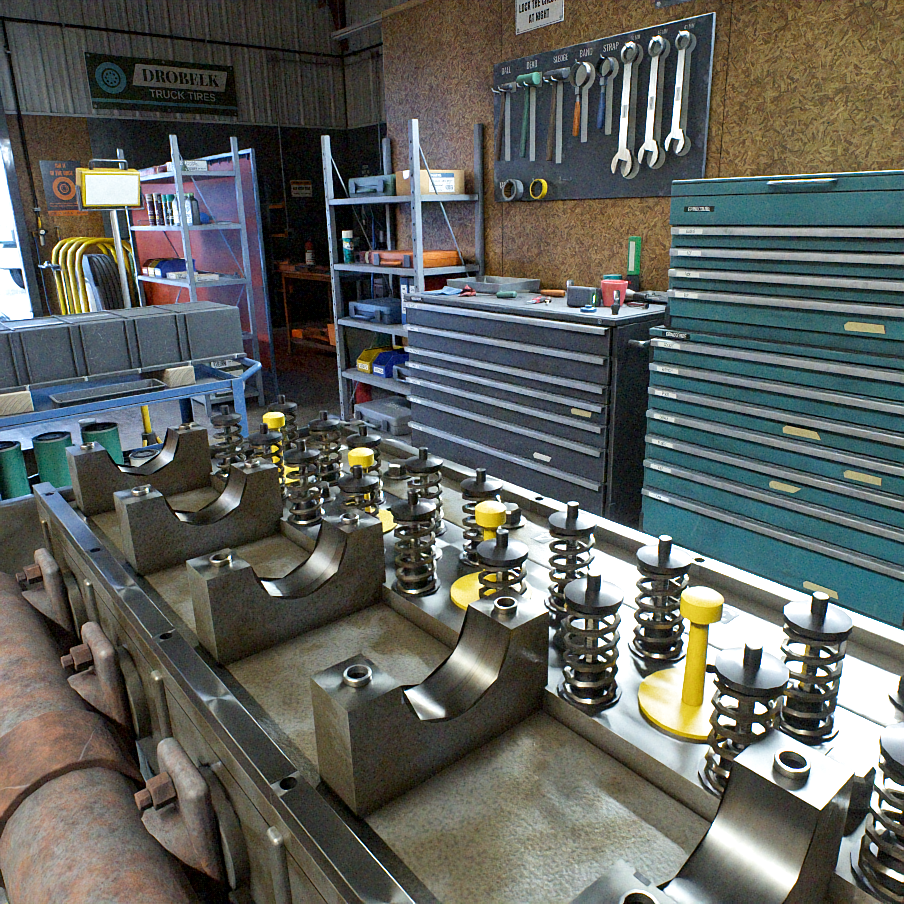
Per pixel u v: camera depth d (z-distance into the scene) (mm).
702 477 2476
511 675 405
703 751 373
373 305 4150
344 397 4515
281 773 349
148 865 361
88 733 448
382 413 4302
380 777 357
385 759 356
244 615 481
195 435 779
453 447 3523
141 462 2363
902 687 405
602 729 395
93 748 434
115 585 533
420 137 4102
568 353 2784
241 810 390
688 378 2465
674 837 340
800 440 2218
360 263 4251
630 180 3086
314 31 9077
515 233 3697
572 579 498
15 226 7491
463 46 3691
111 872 352
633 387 2771
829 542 2216
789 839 280
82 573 618
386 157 4320
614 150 3114
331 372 6635
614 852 333
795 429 2211
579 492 2936
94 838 371
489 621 409
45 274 7795
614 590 402
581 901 239
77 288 7217
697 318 2433
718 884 283
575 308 2892
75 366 2292
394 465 764
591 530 488
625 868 250
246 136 8826
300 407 5465
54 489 726
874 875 299
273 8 8697
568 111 3255
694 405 2470
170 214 5301
